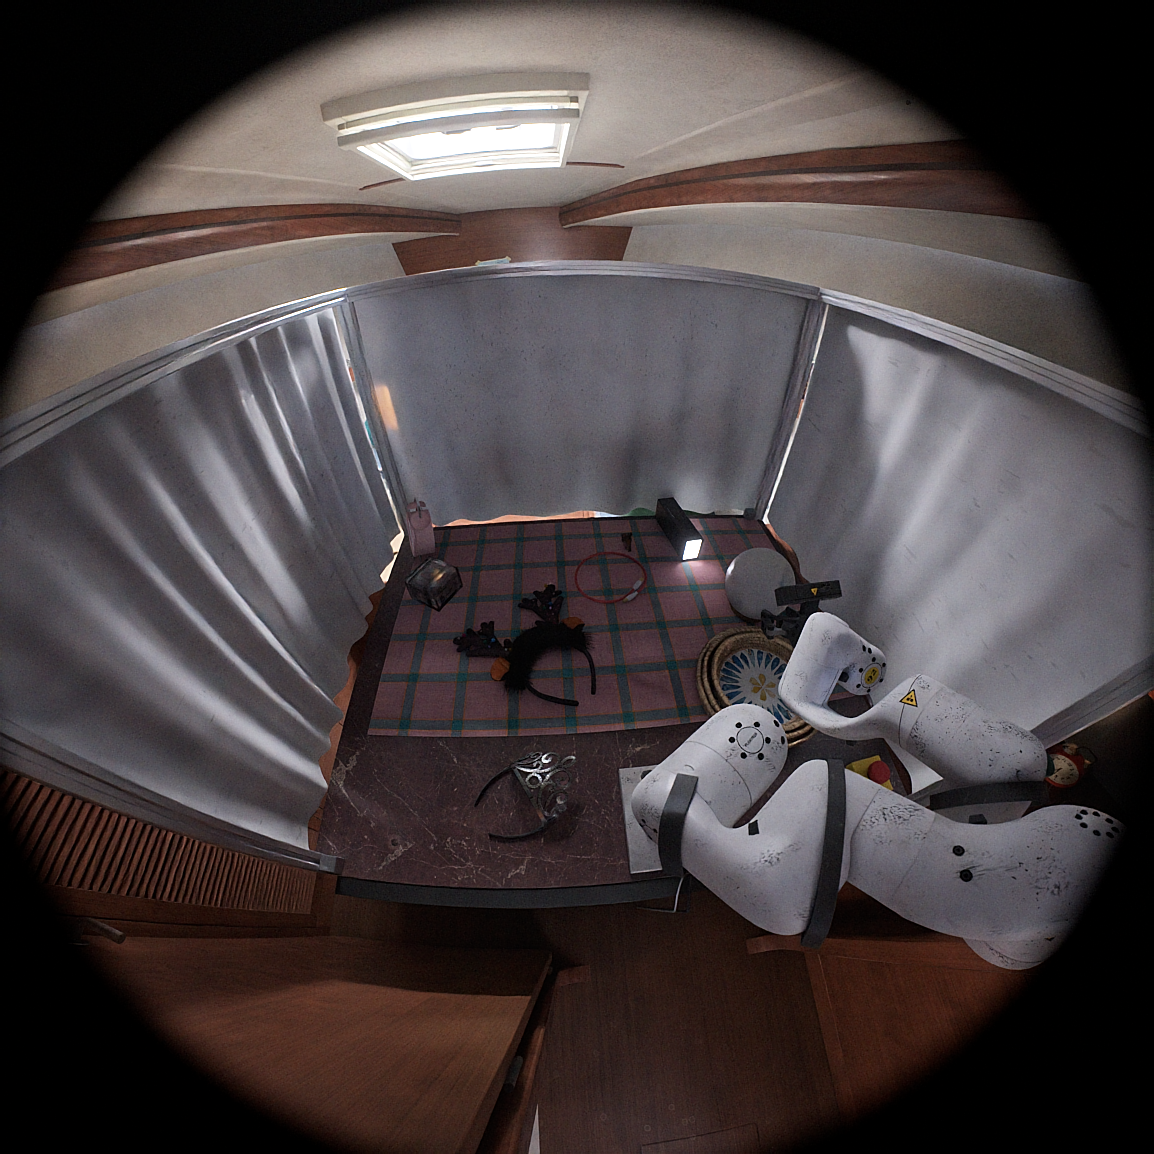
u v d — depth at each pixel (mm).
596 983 918
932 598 531
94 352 745
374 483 933
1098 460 242
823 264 1085
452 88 466
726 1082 673
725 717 363
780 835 238
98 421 226
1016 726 230
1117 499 225
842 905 900
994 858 150
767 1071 677
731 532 1063
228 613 424
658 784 319
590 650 799
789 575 743
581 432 953
